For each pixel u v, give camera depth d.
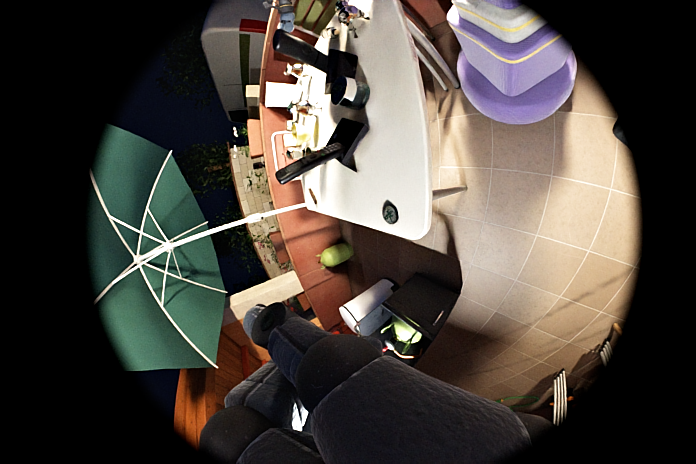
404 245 1.255
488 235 0.654
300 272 1.943
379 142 0.255
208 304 0.857
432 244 1.011
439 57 0.284
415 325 0.667
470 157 0.608
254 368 1.311
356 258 2.111
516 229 0.510
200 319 0.650
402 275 1.396
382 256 1.574
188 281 0.782
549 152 0.269
